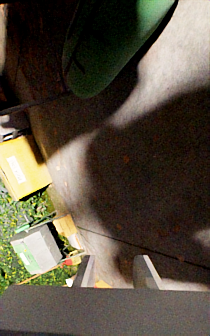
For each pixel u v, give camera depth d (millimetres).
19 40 1401
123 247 1711
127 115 930
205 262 992
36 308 57
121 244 1714
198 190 818
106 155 1232
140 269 101
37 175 2348
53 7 976
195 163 769
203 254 976
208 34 547
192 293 58
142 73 763
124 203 1340
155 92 758
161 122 801
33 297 62
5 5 1330
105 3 533
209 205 811
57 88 1300
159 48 668
